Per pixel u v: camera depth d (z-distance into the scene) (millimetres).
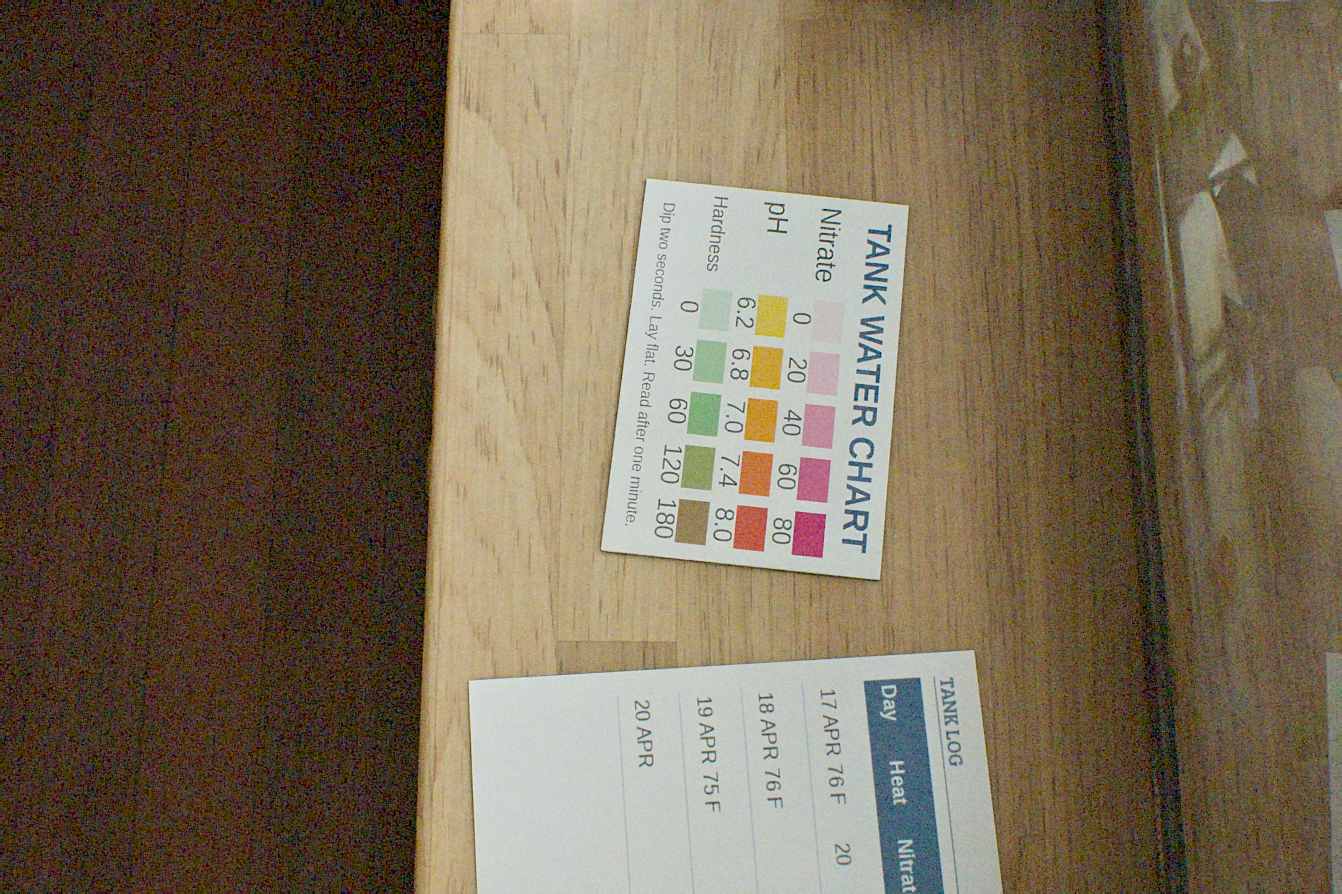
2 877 1577
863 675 809
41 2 1824
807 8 905
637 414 842
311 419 1701
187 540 1666
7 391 1705
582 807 790
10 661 1632
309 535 1669
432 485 833
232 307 1732
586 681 806
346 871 1583
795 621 816
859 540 826
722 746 799
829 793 794
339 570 1660
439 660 809
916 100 892
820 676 808
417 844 787
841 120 888
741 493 832
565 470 835
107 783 1602
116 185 1767
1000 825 791
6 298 1732
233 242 1752
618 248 867
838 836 788
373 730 1619
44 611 1645
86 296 1734
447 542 824
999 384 850
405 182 1772
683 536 825
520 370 848
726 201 873
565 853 785
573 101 889
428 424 1702
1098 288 864
